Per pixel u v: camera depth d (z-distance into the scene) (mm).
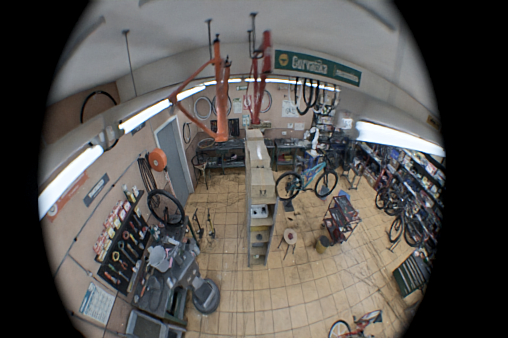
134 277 1289
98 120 263
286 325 1658
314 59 1090
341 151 4877
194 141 4285
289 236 2368
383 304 1329
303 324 1616
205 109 4206
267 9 433
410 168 2215
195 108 3998
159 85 1209
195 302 1790
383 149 3512
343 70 1098
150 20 348
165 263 1525
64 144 153
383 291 1495
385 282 1595
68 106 525
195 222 3317
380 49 411
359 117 230
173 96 301
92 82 639
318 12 366
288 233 2438
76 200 666
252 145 2217
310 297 1918
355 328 1290
